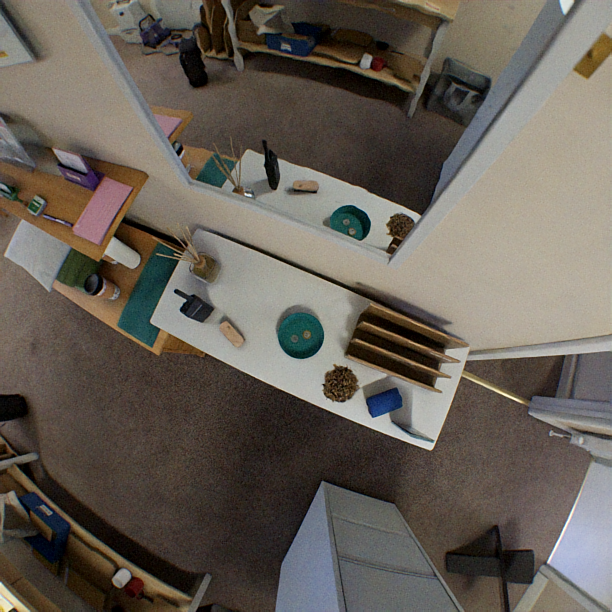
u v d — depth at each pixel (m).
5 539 0.873
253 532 1.364
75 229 0.554
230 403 1.492
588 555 1.252
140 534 1.334
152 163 0.534
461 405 1.493
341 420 1.482
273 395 1.502
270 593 1.286
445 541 1.346
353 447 1.457
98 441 1.432
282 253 0.786
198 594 1.104
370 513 1.186
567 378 1.434
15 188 0.592
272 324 0.760
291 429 1.472
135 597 1.015
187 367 1.522
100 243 0.555
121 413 1.468
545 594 1.087
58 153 0.511
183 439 1.453
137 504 1.372
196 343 0.750
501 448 1.445
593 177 0.167
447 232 0.373
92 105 0.363
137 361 1.523
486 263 0.391
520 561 1.019
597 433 1.148
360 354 0.740
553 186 0.206
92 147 0.541
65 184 0.589
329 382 0.724
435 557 1.327
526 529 1.337
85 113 0.393
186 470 1.422
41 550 0.961
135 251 1.080
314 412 1.488
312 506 1.341
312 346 0.748
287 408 1.491
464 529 1.357
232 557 1.330
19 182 0.599
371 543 0.904
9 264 1.632
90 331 1.549
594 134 0.135
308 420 1.481
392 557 0.831
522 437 1.453
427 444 0.707
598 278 0.268
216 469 1.427
